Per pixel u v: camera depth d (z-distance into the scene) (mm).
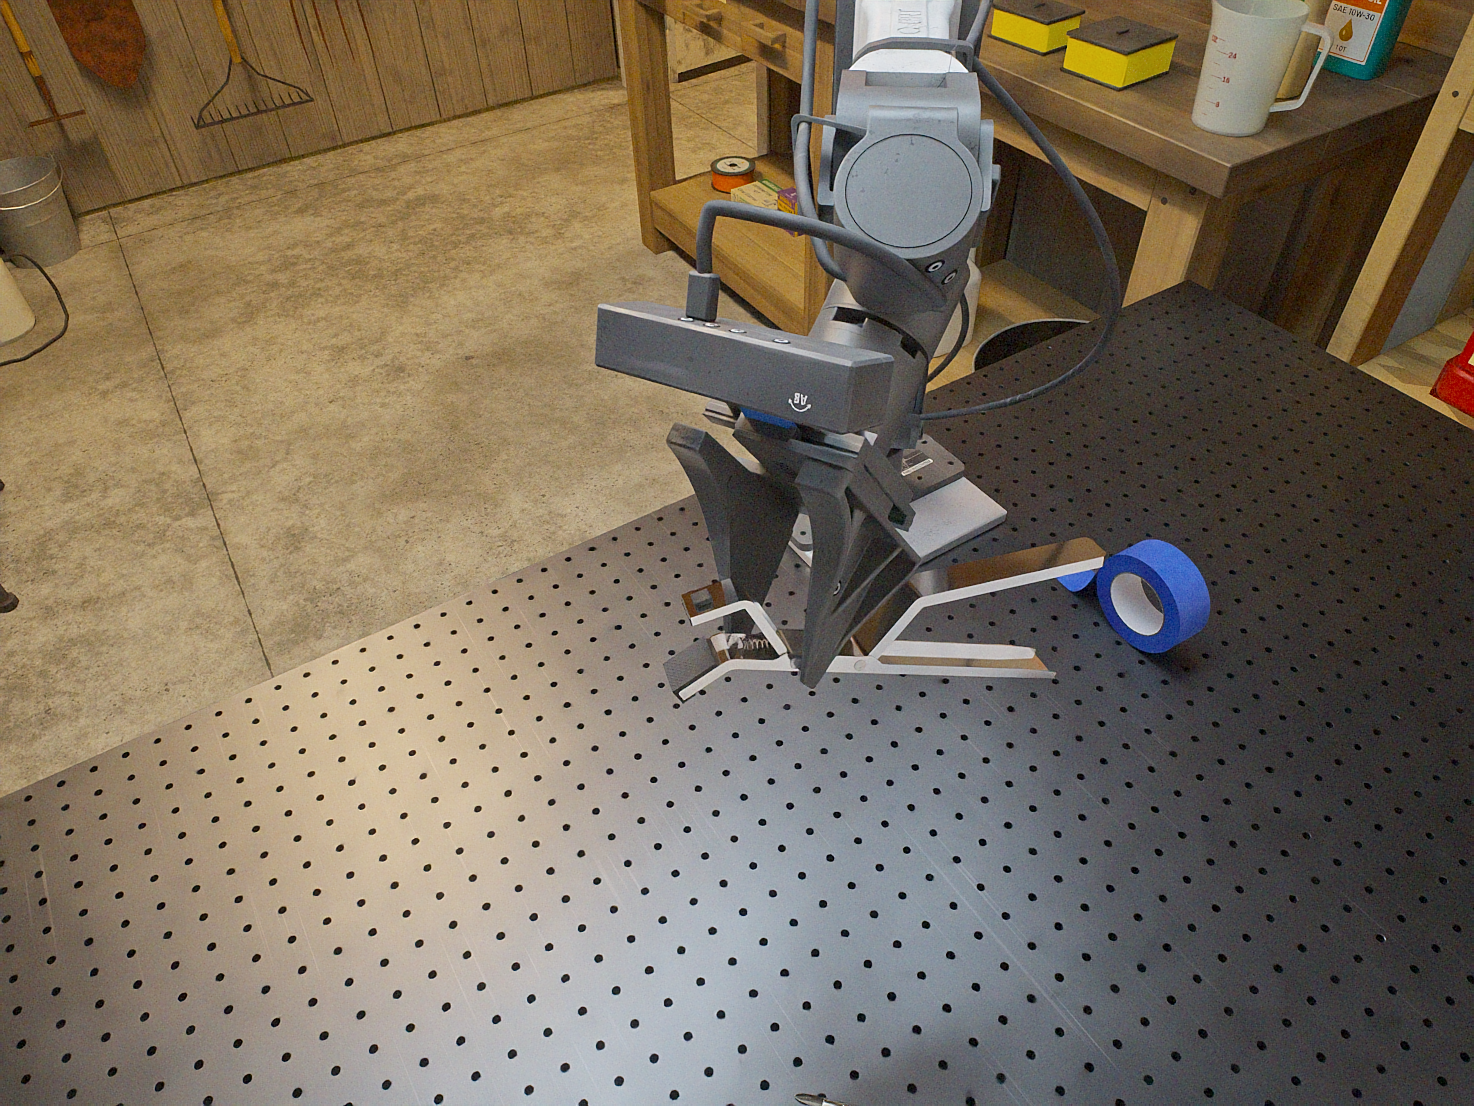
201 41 3176
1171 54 1436
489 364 2596
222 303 2863
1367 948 660
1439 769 756
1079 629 866
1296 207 1819
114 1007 657
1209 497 981
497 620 893
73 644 1950
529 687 839
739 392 370
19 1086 622
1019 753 779
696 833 738
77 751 1768
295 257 3044
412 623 894
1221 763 772
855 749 786
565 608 901
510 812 755
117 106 3159
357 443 2377
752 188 2753
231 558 2110
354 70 3473
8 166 3040
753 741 794
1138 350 1164
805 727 806
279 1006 655
